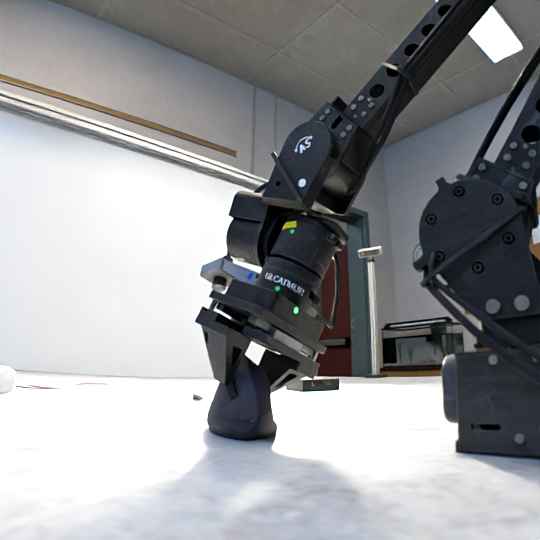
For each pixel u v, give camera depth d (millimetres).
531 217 272
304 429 359
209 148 2806
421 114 3565
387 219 3943
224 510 152
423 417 401
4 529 114
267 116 3246
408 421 381
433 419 382
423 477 190
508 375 221
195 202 1588
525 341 235
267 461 238
